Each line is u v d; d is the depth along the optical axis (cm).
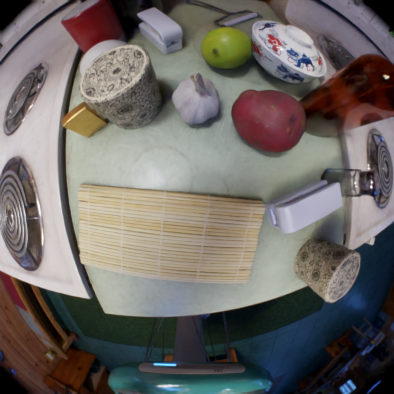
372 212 20.4
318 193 14.7
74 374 67.9
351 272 12.9
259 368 24.5
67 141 18.0
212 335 120.5
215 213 18.6
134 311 20.4
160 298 20.3
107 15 8.6
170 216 18.6
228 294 20.7
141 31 15.9
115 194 18.0
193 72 18.1
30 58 11.7
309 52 10.5
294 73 13.0
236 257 19.1
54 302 113.2
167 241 18.9
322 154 19.7
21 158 16.6
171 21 12.5
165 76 18.0
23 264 18.2
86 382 75.1
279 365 136.0
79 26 7.5
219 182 19.4
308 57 10.8
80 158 18.4
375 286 136.2
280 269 20.7
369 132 19.0
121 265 18.7
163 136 18.7
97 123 16.5
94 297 113.1
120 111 13.0
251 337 123.9
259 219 18.6
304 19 14.5
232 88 18.5
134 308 20.4
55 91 16.3
